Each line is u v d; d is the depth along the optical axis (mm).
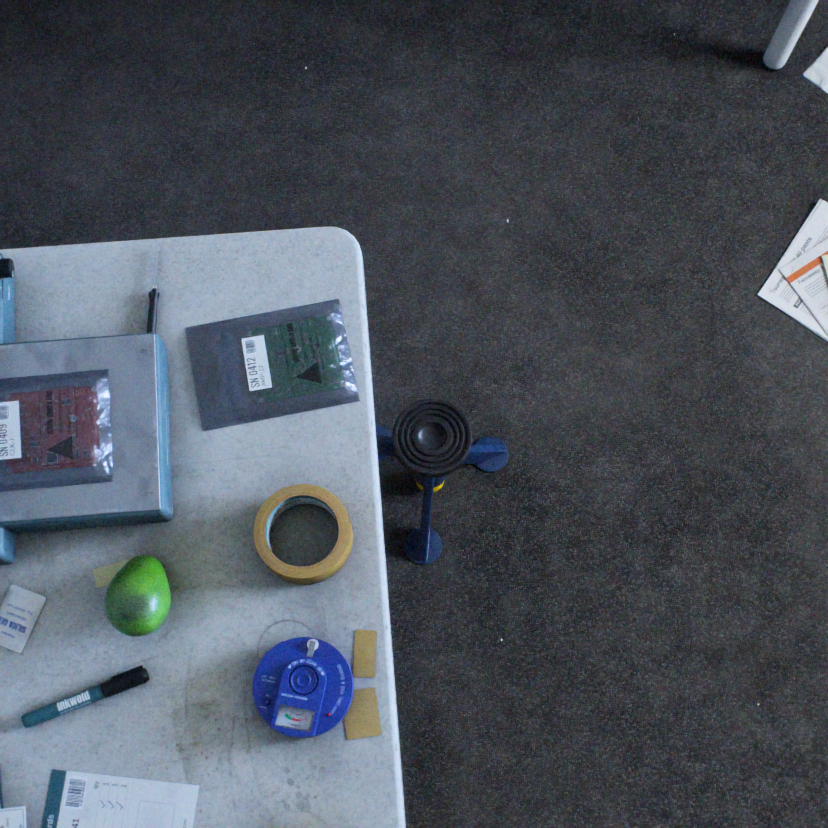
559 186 2300
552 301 2247
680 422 2196
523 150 2317
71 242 2263
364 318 1458
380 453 2173
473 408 2198
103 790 1325
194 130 2319
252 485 1406
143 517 1350
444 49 2365
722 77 2357
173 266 1467
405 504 2155
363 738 1342
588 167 2310
